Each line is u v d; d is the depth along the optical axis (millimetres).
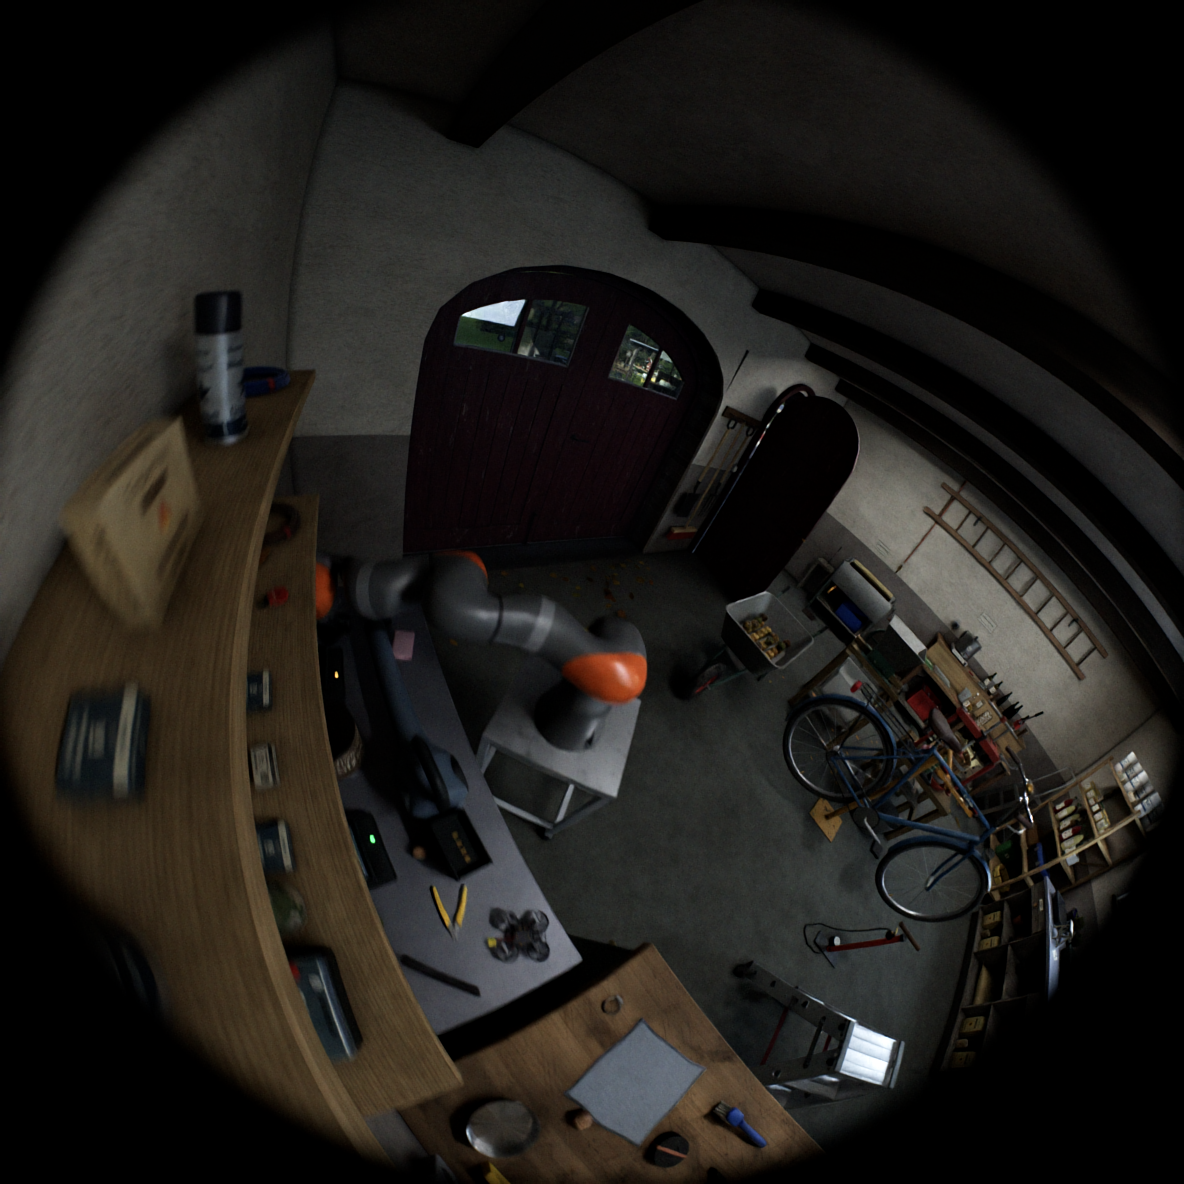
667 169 901
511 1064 311
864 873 1599
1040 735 1932
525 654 2282
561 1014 431
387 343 1293
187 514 189
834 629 4150
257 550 242
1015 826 1840
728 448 3211
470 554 781
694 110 489
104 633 113
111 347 136
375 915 274
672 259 1599
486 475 2481
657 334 2279
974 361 914
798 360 2763
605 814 1642
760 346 2426
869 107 220
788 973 1049
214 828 95
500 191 1005
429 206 932
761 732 2414
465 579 699
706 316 2008
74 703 69
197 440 290
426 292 1217
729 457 3325
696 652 2870
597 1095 275
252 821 118
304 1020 55
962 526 2833
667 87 420
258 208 370
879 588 3600
